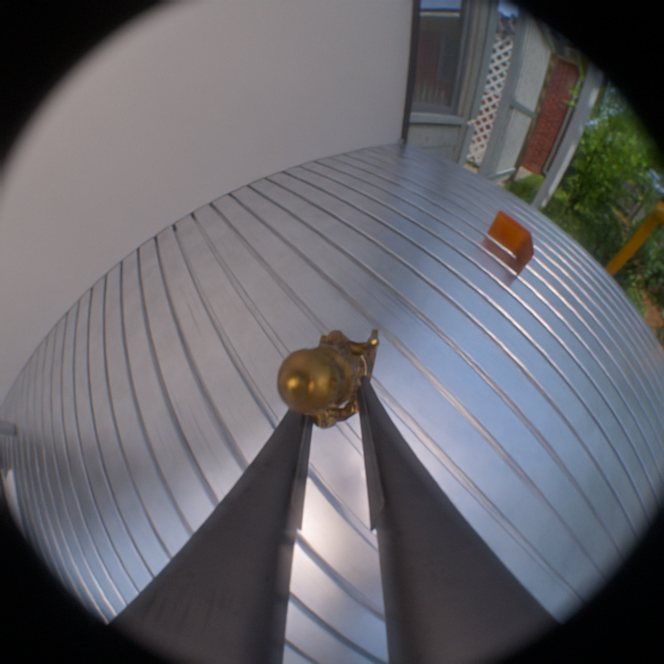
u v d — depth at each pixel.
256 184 0.470
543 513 0.132
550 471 0.156
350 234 0.345
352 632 0.091
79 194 0.205
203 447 0.194
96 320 0.286
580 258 0.341
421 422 0.204
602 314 0.262
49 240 0.198
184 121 0.264
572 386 0.203
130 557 0.111
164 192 0.348
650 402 0.151
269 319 0.269
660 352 0.192
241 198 0.436
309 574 0.132
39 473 0.128
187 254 0.347
